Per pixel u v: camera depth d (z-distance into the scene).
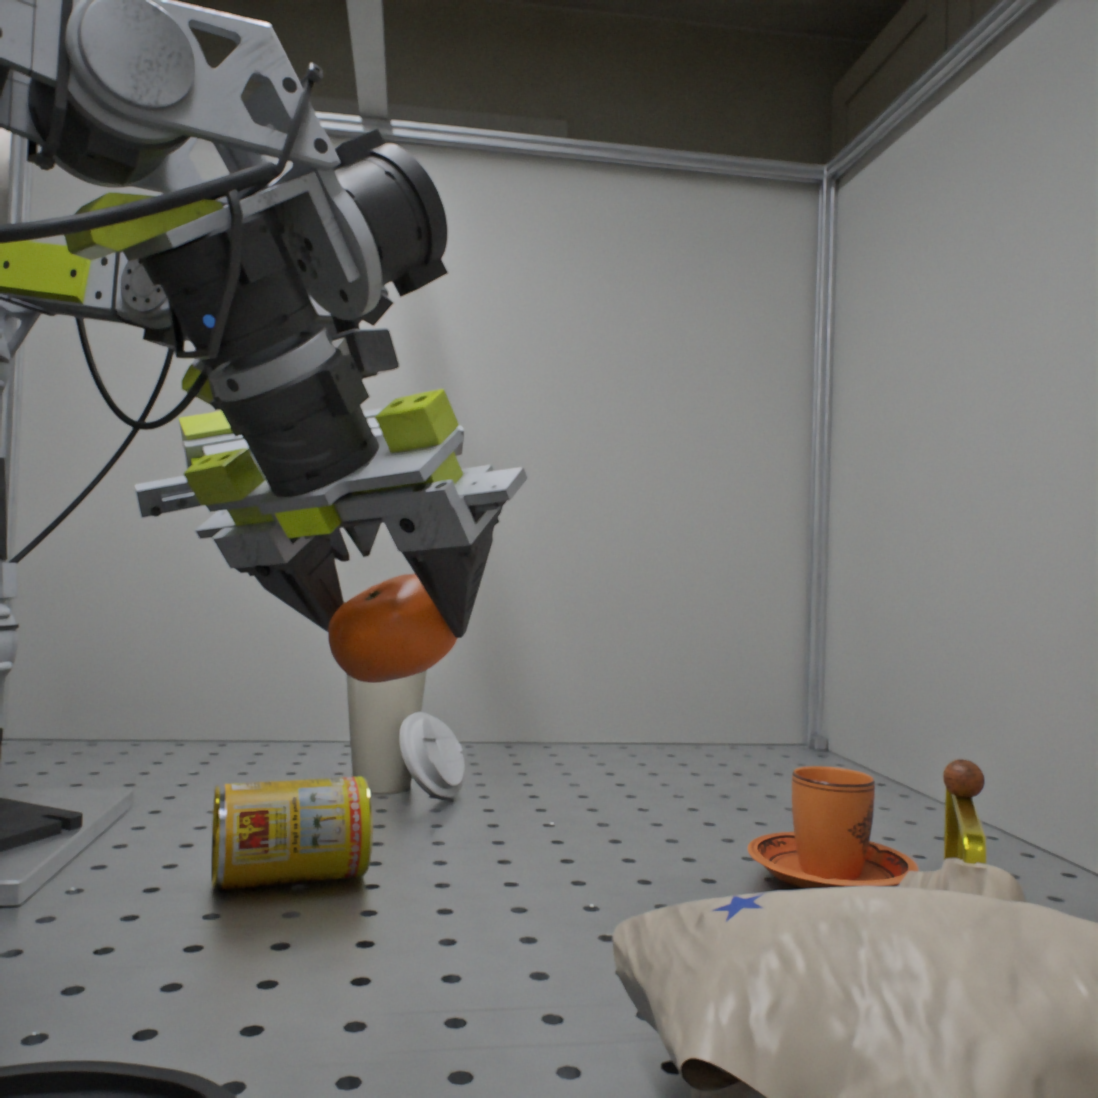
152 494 0.515
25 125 0.378
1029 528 0.851
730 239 1.271
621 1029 0.474
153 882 0.660
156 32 0.346
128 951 0.546
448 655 1.205
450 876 0.695
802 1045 0.330
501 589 1.217
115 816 0.800
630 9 2.163
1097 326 0.775
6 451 1.112
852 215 1.227
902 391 1.084
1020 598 0.860
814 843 0.696
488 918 0.616
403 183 0.427
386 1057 0.440
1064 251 0.819
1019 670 0.858
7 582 0.732
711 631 1.258
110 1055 0.433
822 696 1.259
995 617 0.896
